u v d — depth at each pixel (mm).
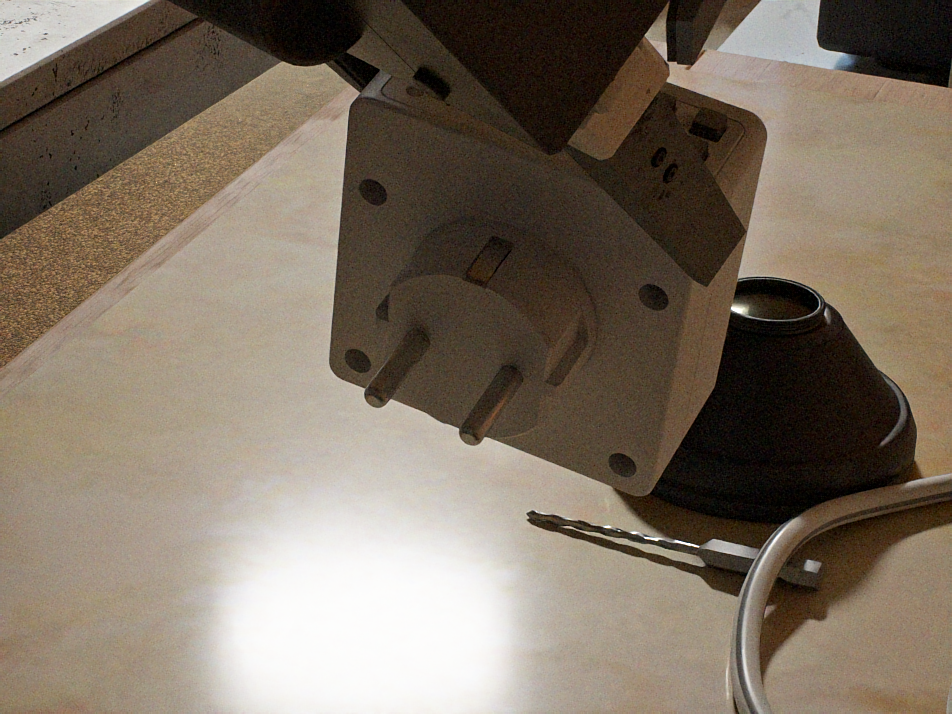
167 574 632
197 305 765
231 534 650
